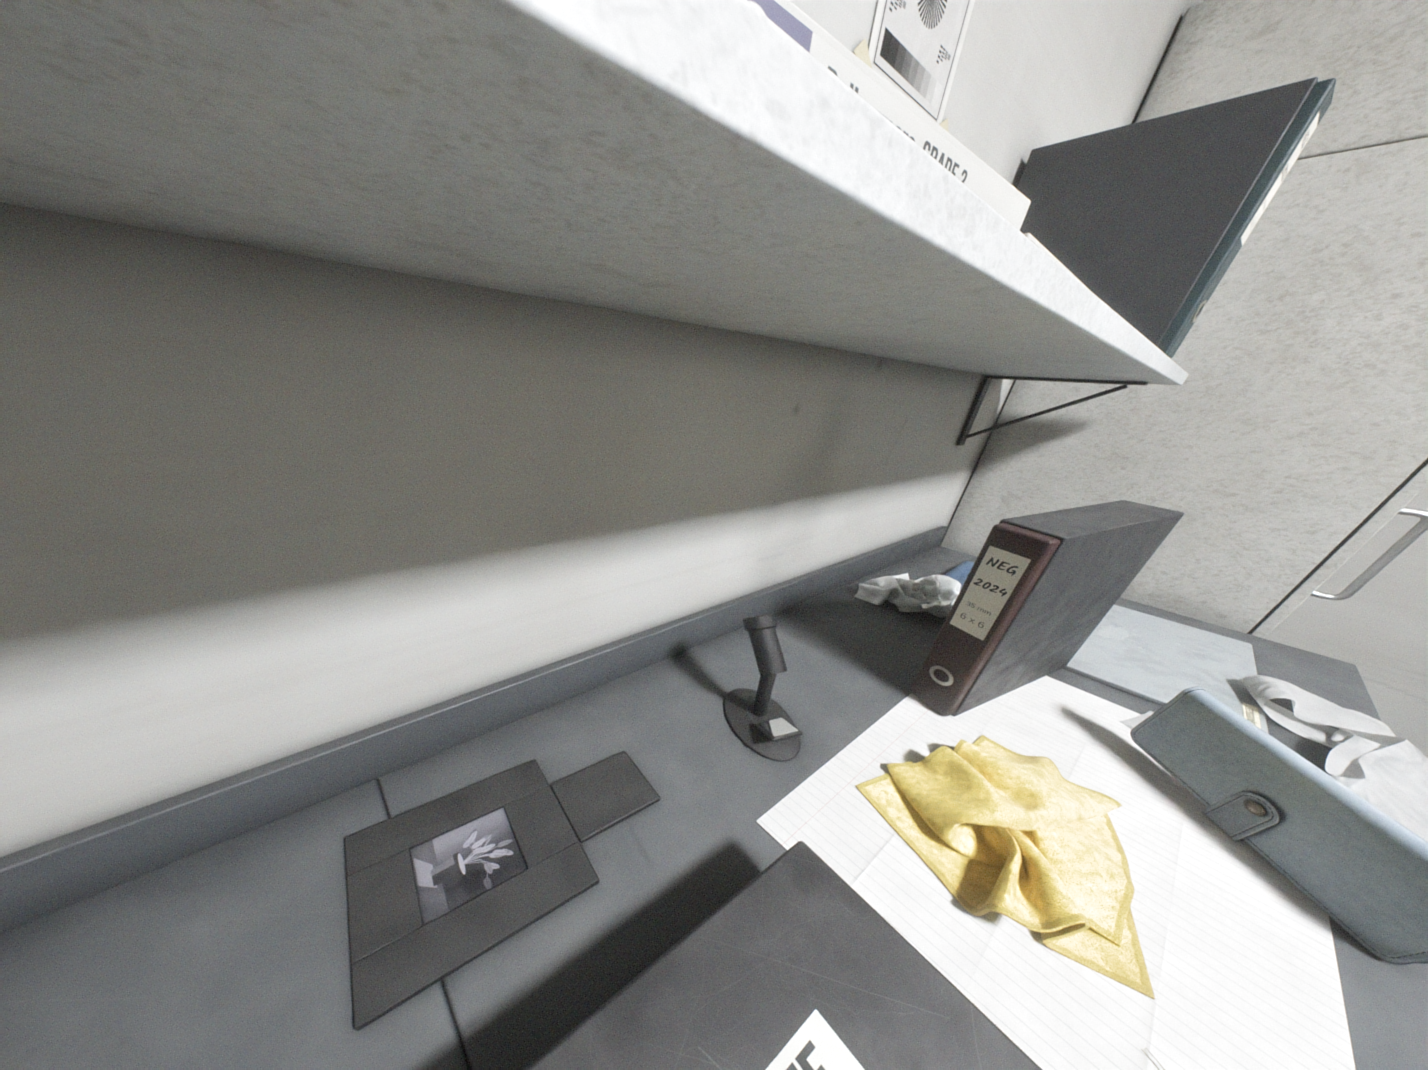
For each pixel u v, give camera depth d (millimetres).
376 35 60
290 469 239
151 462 207
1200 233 441
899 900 292
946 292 183
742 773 379
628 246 151
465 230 146
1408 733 1011
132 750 254
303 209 137
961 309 215
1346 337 576
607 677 472
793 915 233
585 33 59
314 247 186
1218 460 688
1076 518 391
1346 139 535
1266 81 561
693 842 320
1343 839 297
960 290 177
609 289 230
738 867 306
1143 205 462
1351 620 1020
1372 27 504
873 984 208
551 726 414
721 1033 189
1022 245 160
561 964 249
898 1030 194
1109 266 493
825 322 289
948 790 353
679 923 272
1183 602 767
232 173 112
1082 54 501
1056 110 520
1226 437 675
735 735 420
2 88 80
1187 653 611
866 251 137
